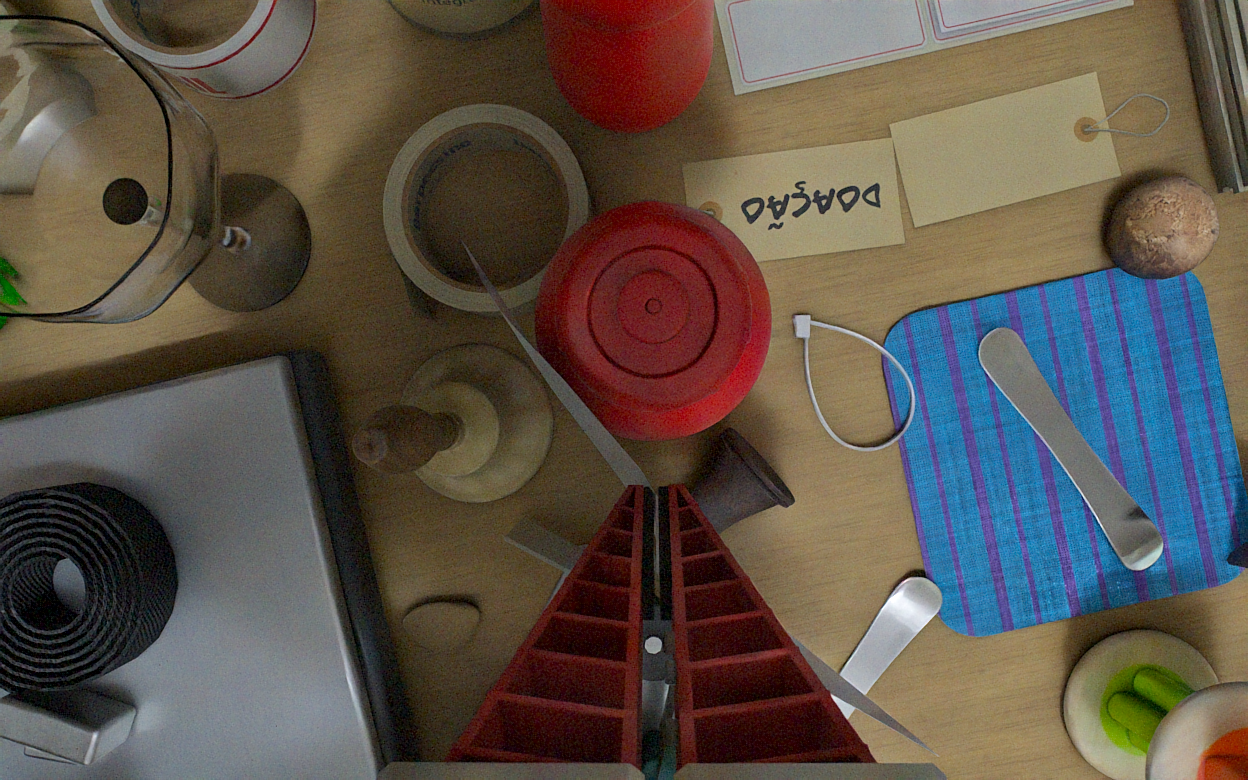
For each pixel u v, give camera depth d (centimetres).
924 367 42.6
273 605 38.1
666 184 42.9
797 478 43.2
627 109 37.1
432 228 43.3
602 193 43.0
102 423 38.1
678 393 23.6
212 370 39.9
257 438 37.9
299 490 37.9
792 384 43.1
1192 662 41.9
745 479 39.0
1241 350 42.4
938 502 42.8
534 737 9.9
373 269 43.4
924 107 42.5
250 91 42.6
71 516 35.6
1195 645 42.9
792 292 42.9
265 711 38.3
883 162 42.5
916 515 42.8
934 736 43.4
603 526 14.5
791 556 43.3
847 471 43.1
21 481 38.2
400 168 39.6
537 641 11.1
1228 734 34.5
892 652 43.1
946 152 42.4
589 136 43.0
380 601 42.2
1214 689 34.8
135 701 38.4
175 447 38.0
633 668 10.4
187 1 43.3
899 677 43.4
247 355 43.7
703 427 27.0
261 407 37.9
